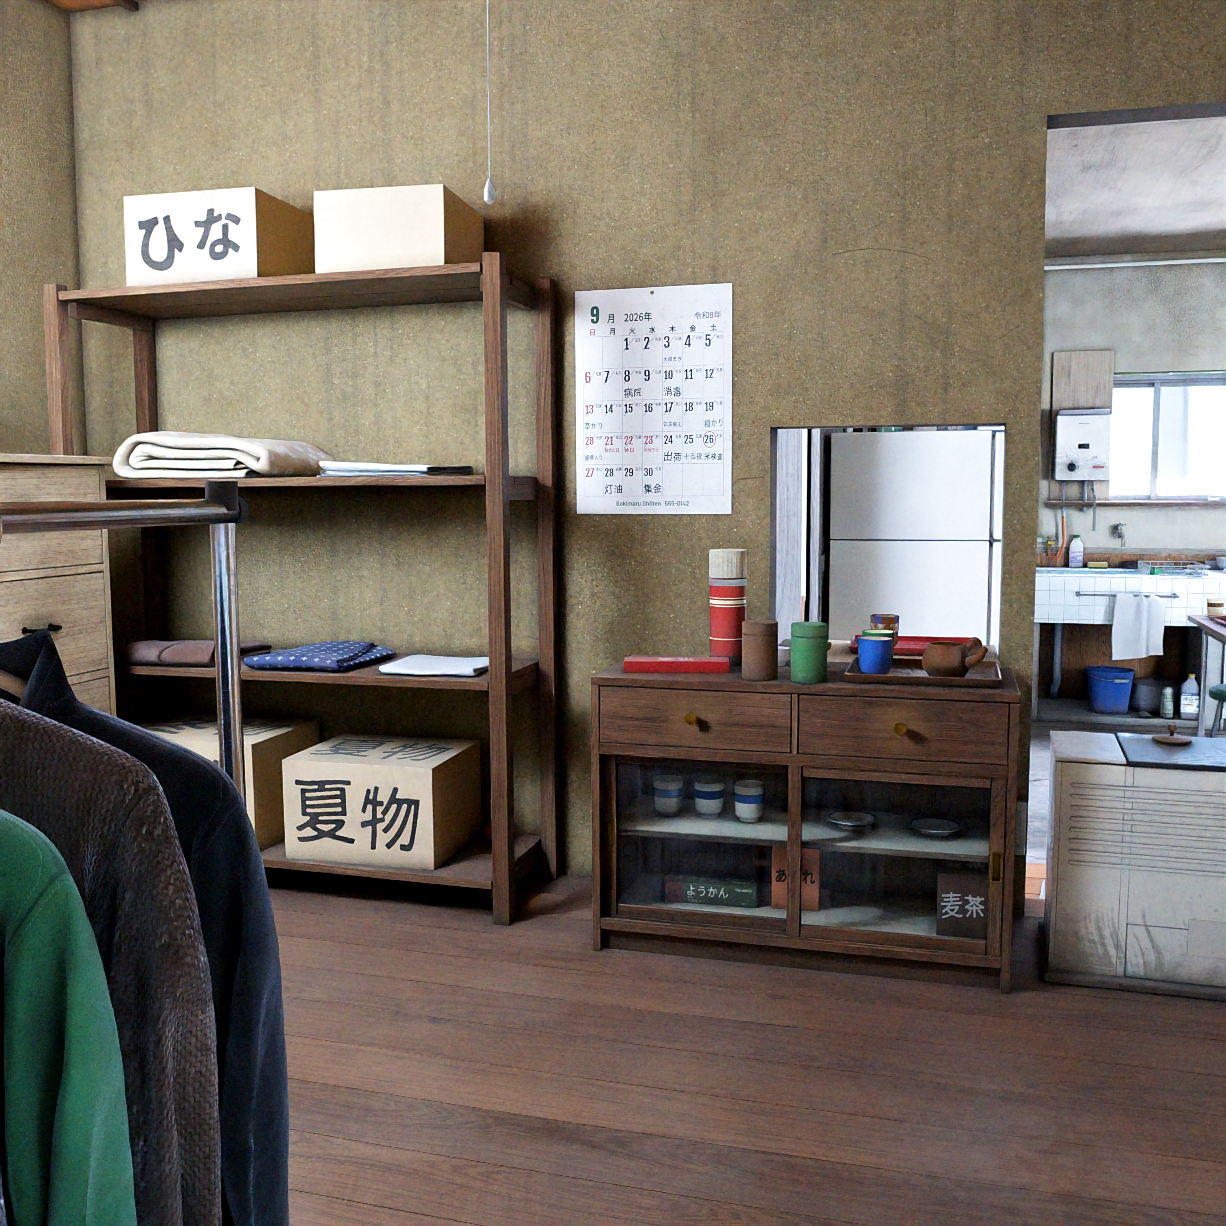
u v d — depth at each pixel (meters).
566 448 2.828
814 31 2.572
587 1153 1.699
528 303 2.735
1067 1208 1.554
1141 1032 2.060
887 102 2.545
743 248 2.663
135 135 3.076
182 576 3.168
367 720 3.052
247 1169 0.827
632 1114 1.806
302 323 2.992
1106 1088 1.868
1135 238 6.013
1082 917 2.258
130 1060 0.763
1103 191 5.054
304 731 2.993
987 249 2.518
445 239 2.533
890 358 2.597
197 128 3.022
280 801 2.891
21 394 2.979
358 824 2.705
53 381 2.792
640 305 2.740
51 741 0.754
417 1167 1.664
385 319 2.927
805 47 2.581
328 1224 1.532
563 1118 1.795
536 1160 1.681
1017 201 2.491
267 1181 0.853
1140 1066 1.938
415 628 2.987
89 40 3.088
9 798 0.759
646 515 2.788
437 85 2.828
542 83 2.755
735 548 2.736
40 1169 0.666
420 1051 2.013
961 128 2.508
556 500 2.836
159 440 2.737
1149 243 6.136
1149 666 6.590
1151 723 6.111
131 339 3.140
